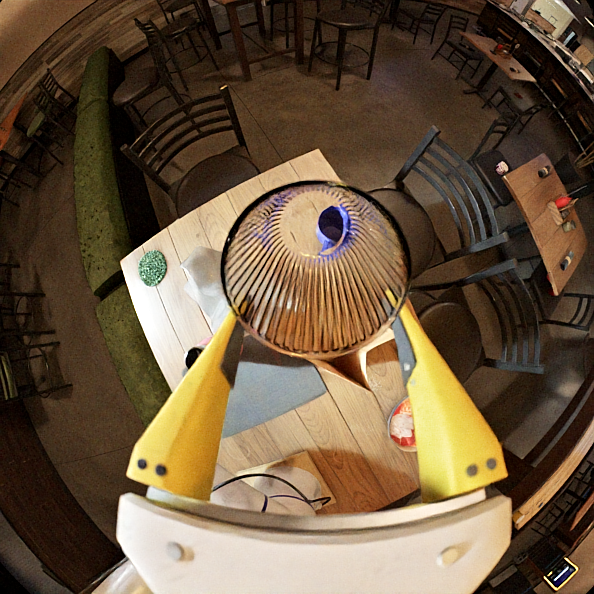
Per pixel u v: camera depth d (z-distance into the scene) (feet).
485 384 5.250
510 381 5.214
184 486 0.186
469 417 0.205
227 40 6.336
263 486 1.775
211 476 0.242
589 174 5.584
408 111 5.839
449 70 6.014
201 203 3.162
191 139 2.990
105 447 5.371
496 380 5.241
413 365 0.294
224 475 1.363
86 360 5.573
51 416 5.469
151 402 3.326
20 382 5.594
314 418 2.047
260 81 6.037
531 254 5.442
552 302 3.862
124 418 5.432
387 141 5.765
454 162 5.689
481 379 5.266
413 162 2.802
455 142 5.738
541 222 3.052
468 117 5.812
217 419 0.288
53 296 5.752
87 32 3.183
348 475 1.993
